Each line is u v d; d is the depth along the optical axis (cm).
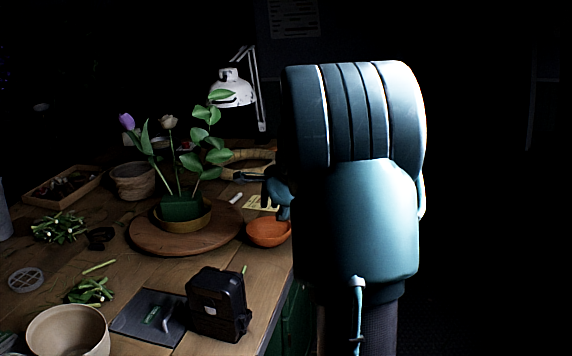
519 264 169.4
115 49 384.4
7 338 68.0
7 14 501.7
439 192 296.3
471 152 364.8
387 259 24.9
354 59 376.9
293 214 29.6
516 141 373.9
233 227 107.6
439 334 155.1
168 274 94.0
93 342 67.3
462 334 150.3
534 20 299.8
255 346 68.0
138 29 449.3
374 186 25.8
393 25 354.1
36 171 438.5
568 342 89.6
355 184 26.0
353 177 26.1
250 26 398.4
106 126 403.7
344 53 378.3
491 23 673.6
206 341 70.4
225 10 410.5
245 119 441.2
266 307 79.3
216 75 436.3
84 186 145.4
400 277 25.0
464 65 720.7
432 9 680.1
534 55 310.1
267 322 74.5
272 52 401.2
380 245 25.1
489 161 336.8
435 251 222.4
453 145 390.2
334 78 28.0
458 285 186.3
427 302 179.8
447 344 147.2
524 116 341.3
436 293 184.9
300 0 375.7
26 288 87.5
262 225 108.0
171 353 67.6
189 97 454.8
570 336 90.4
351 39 371.9
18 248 107.2
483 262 199.5
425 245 230.9
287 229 104.2
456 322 159.5
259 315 76.9
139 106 476.7
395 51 361.1
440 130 441.8
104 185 153.1
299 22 382.9
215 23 418.4
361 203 25.7
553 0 285.2
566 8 281.5
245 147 182.4
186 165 101.7
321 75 29.2
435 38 670.9
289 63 399.2
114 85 394.1
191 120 462.9
